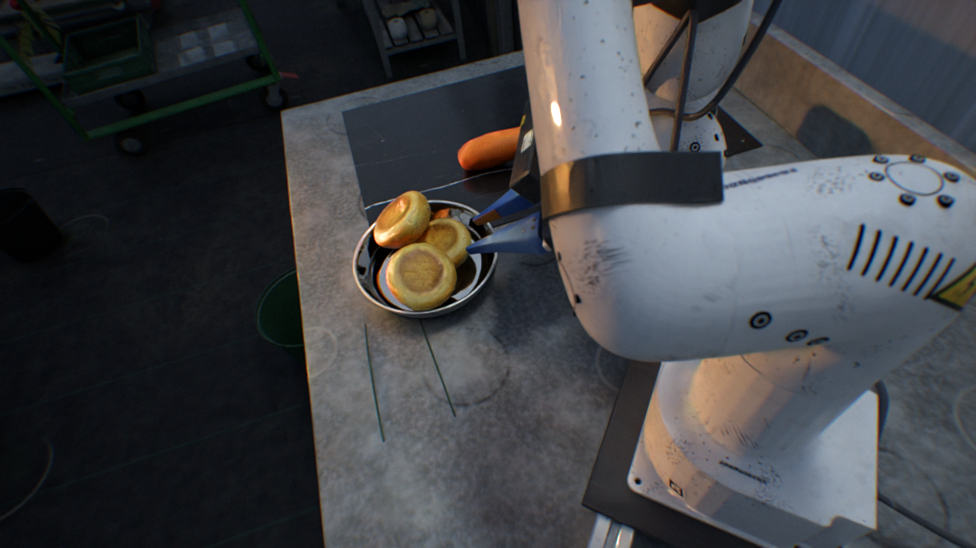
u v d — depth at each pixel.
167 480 1.370
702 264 0.186
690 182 0.190
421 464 0.461
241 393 1.516
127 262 1.902
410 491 0.447
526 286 0.577
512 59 0.890
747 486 0.324
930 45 0.664
